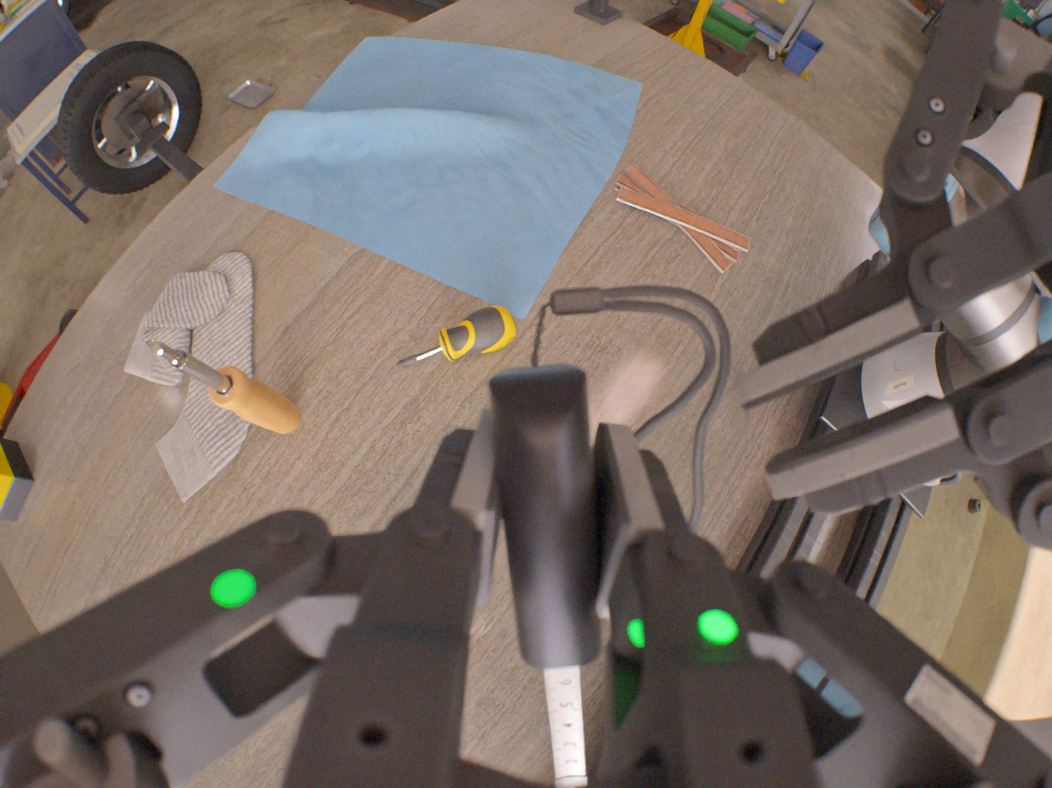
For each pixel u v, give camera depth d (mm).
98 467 297
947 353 265
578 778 117
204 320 336
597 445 93
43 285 1124
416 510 58
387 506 328
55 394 305
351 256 380
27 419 291
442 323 372
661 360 385
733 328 403
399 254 384
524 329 378
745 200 454
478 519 63
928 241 51
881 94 2129
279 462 326
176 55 972
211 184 388
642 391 375
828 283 438
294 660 51
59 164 1287
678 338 393
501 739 286
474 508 62
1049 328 164
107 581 271
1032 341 178
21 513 264
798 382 70
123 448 306
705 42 1715
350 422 341
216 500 310
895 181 54
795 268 436
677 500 76
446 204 404
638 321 393
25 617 609
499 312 342
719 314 103
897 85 2273
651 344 388
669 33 1693
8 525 256
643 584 52
